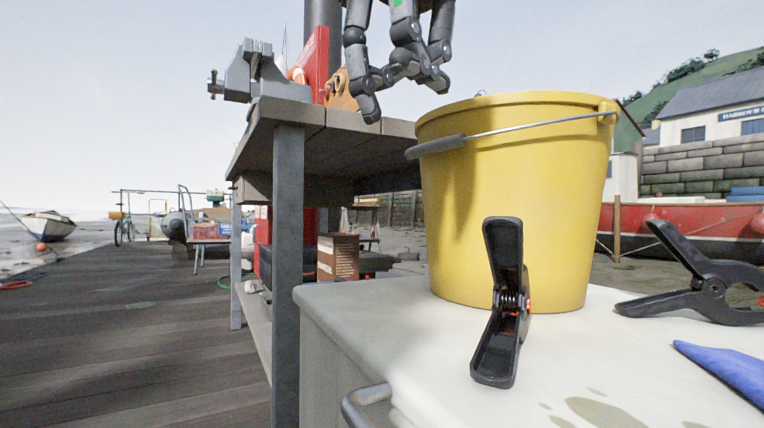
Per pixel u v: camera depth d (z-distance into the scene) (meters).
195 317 1.977
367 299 0.442
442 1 0.267
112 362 1.370
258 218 2.417
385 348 0.281
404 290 0.499
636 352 0.283
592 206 0.390
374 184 1.377
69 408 1.045
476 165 0.386
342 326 0.337
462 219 0.405
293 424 0.638
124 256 4.470
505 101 0.360
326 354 0.403
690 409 0.199
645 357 0.273
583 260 0.397
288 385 0.631
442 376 0.234
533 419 0.186
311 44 2.208
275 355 0.622
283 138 0.613
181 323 1.865
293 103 0.595
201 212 4.197
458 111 0.391
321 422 0.420
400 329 0.329
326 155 0.935
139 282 2.891
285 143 0.615
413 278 0.594
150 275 3.209
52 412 1.021
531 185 0.368
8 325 1.761
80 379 1.226
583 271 0.401
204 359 1.421
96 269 3.465
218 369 1.332
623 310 0.382
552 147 0.361
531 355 0.273
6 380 1.202
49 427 0.949
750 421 0.188
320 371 0.424
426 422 0.199
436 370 0.243
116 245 5.543
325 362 0.406
